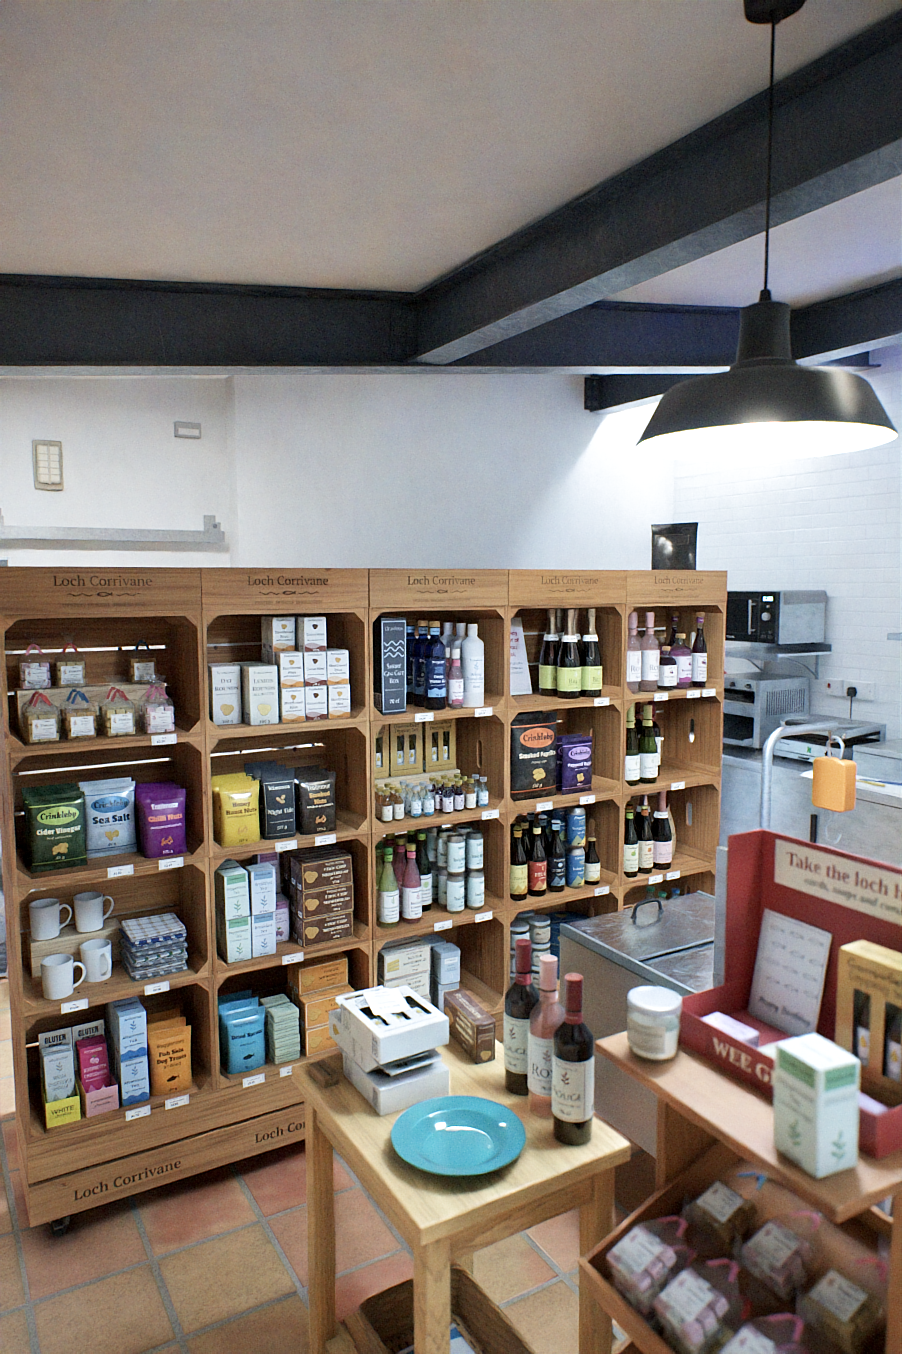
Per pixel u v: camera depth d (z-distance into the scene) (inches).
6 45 59.90
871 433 66.26
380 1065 69.74
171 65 64.34
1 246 96.19
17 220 89.59
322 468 186.12
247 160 81.19
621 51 68.71
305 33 62.03
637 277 95.71
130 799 102.53
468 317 121.68
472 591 117.43
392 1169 62.29
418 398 195.61
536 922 129.96
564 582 124.65
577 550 220.30
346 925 113.98
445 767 128.83
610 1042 55.27
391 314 131.34
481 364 136.89
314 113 73.63
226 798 105.50
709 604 138.90
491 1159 62.45
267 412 179.44
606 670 134.21
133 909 111.92
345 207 94.97
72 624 105.66
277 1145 110.40
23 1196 107.48
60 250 99.18
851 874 53.21
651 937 103.46
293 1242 99.77
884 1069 49.52
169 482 176.97
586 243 100.30
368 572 110.15
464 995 80.74
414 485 196.90
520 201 98.40
